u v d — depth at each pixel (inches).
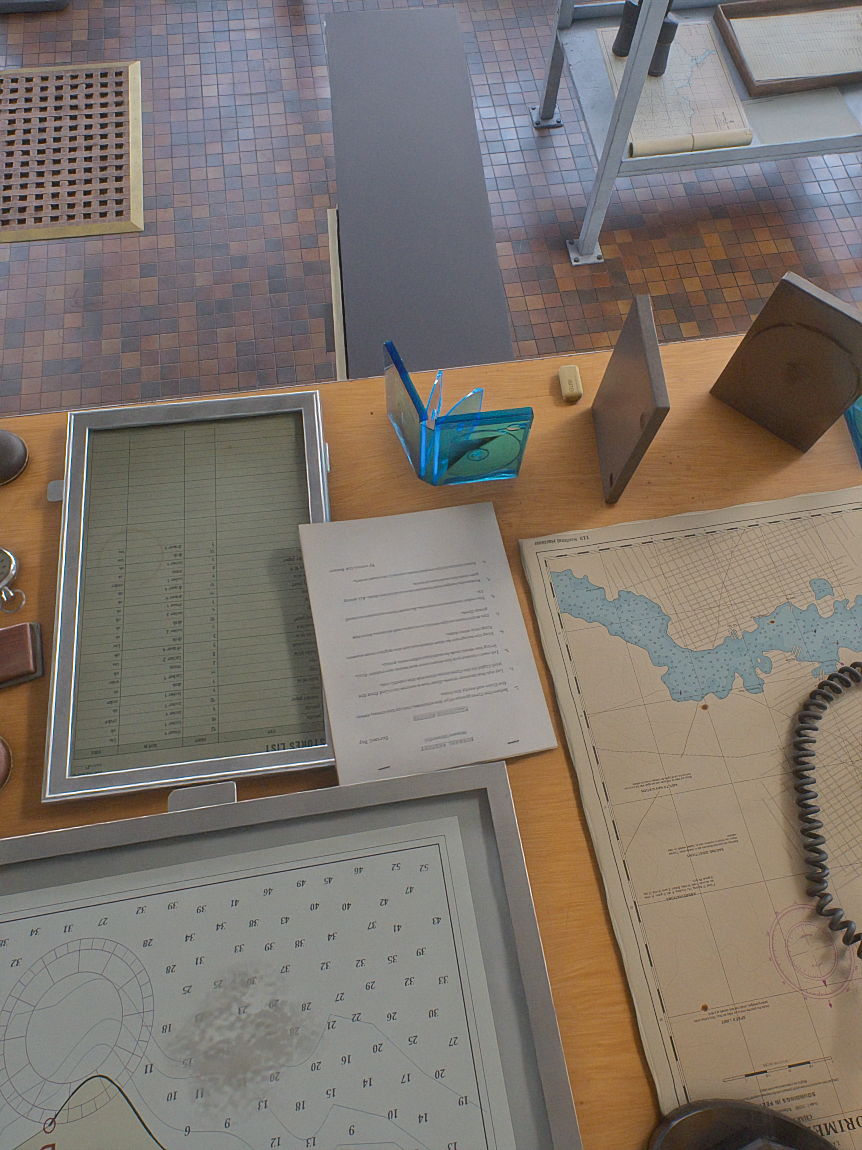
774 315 30.03
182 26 104.82
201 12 106.01
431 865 24.49
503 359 45.80
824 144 80.40
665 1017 25.54
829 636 30.86
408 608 30.36
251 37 104.26
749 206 93.72
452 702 29.04
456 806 25.43
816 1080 24.97
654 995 25.78
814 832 27.92
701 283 88.95
